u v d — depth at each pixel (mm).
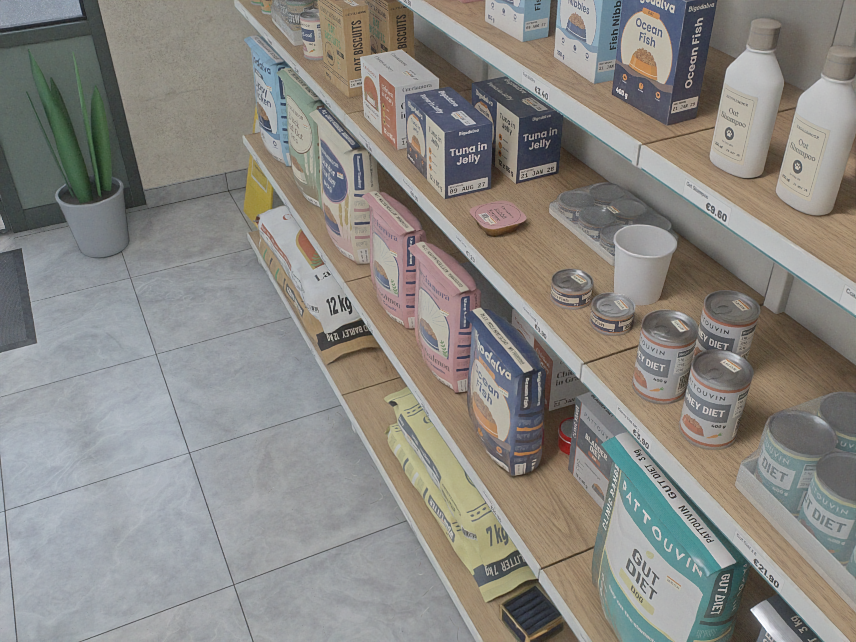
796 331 1334
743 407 1112
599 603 1487
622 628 1366
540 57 1339
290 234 2755
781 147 1080
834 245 898
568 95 1220
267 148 2847
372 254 2144
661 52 1102
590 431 1606
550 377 1814
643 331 1172
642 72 1146
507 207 1601
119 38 3252
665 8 1073
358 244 2286
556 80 1265
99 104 3137
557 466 1742
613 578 1360
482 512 1878
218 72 3479
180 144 3575
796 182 943
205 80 3474
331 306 2507
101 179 3294
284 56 2359
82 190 3209
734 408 1097
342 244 2335
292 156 2578
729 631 1260
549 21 1472
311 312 2533
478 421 1729
